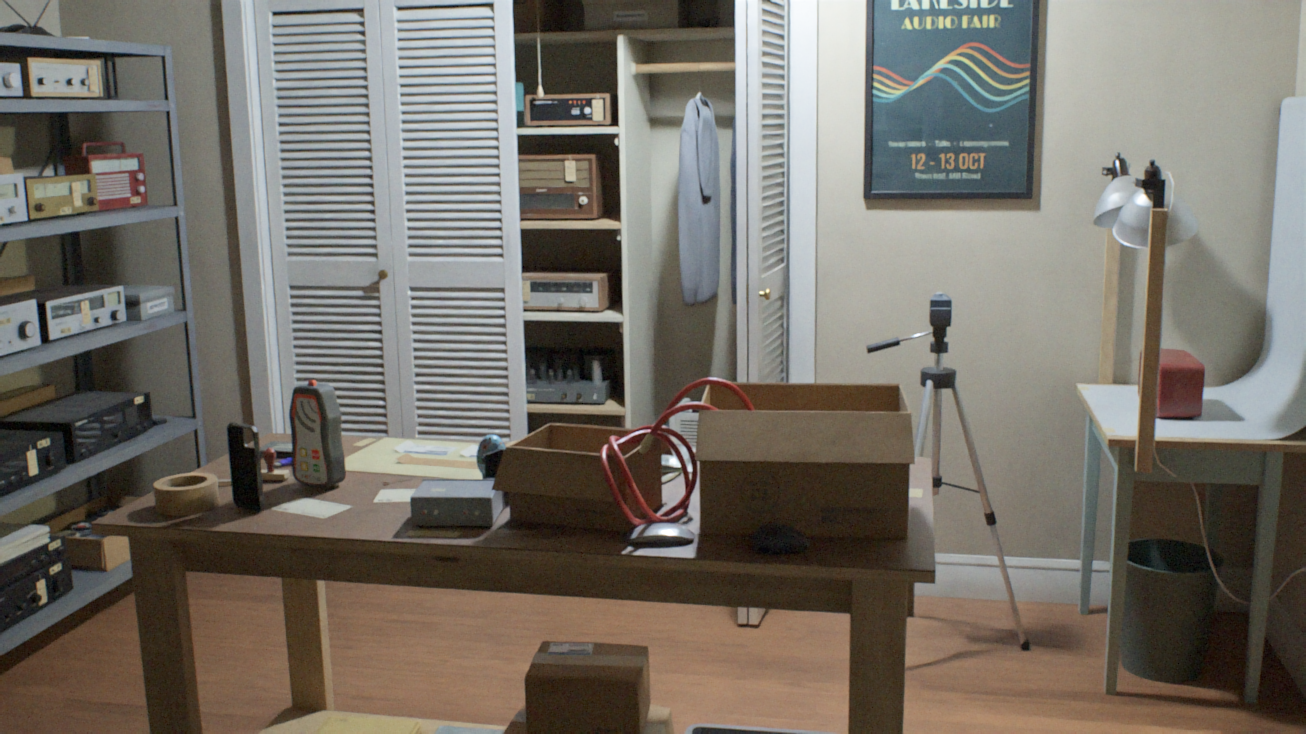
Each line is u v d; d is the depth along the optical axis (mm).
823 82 3808
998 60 3687
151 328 4069
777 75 3828
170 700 2256
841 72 3791
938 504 3993
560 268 4752
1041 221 3760
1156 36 3595
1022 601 3982
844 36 3769
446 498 2103
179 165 4198
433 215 4193
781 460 1935
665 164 4759
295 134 4244
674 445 2199
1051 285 3791
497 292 4208
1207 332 3727
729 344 4847
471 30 4052
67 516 4184
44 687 3466
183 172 4289
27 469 3535
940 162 3777
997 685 3401
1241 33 3547
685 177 4198
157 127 4276
